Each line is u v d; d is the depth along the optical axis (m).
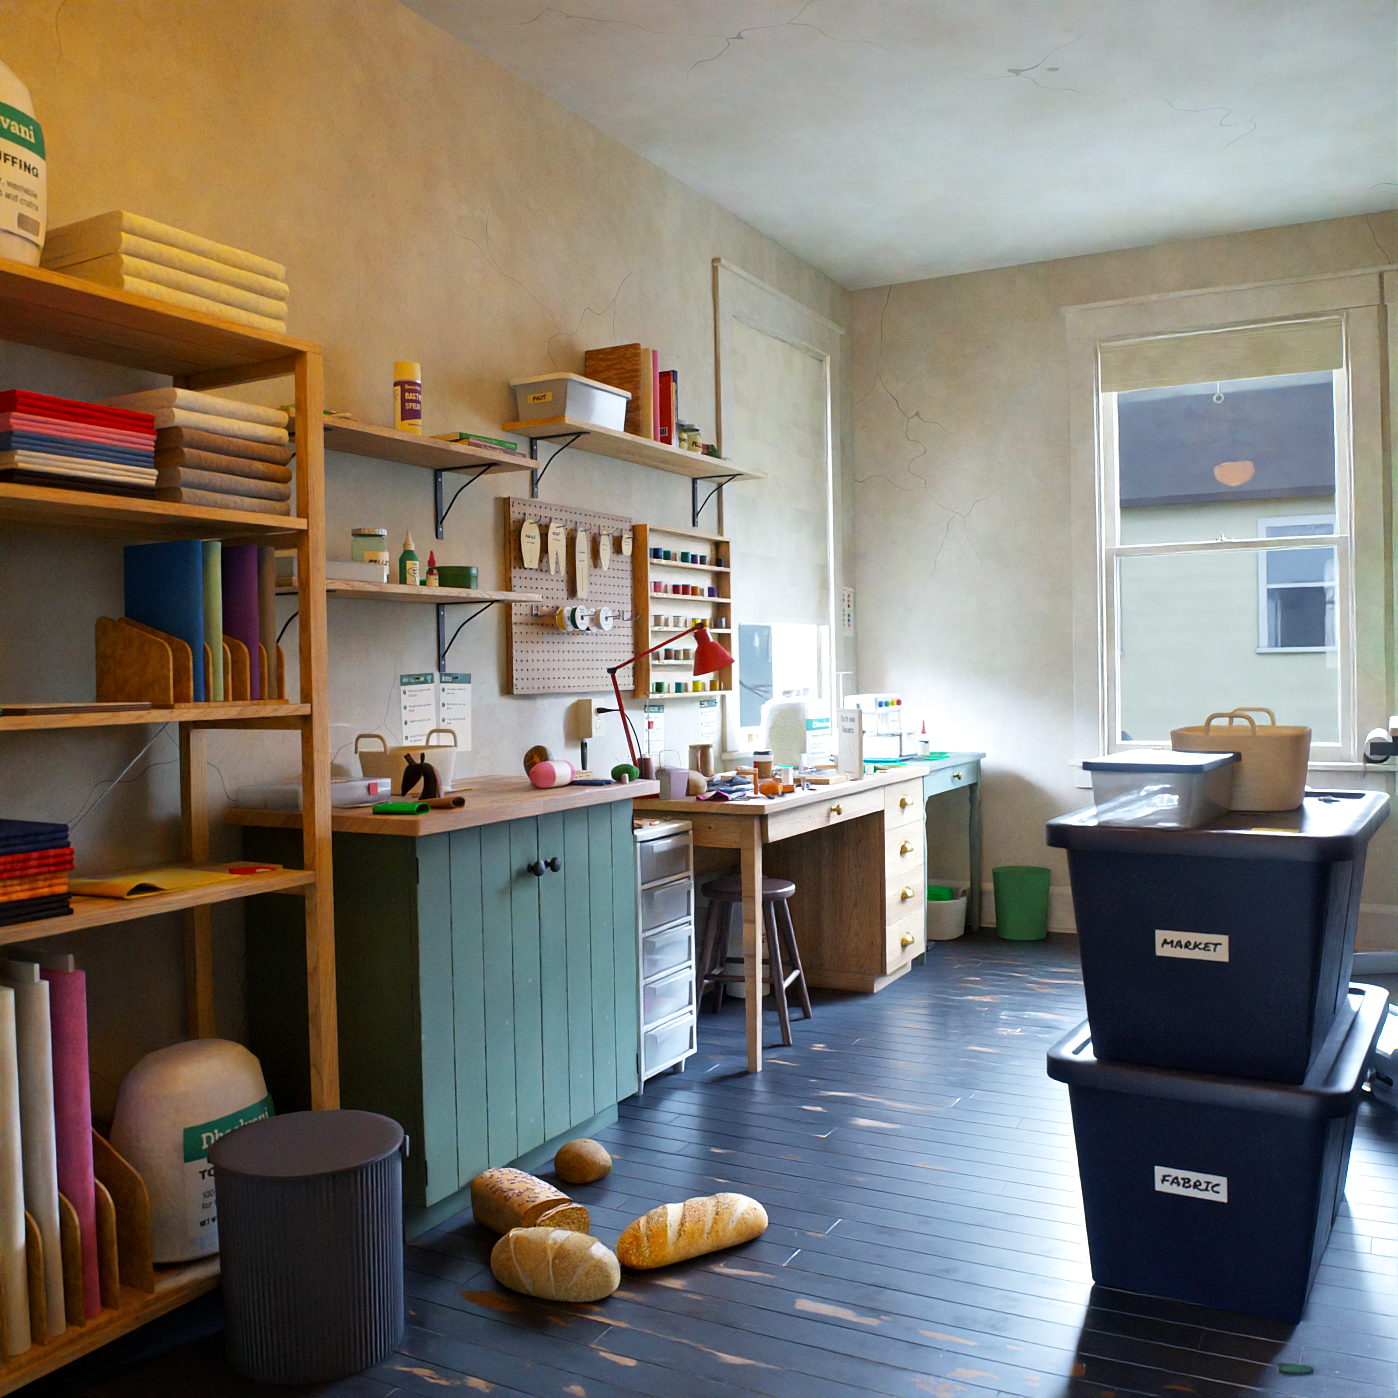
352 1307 2.054
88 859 2.430
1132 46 3.494
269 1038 2.705
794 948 4.134
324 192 2.981
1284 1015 2.130
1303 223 4.936
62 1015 2.009
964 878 5.641
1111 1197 2.283
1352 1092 2.069
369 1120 2.263
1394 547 4.801
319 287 2.968
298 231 2.910
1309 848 2.046
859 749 4.307
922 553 5.700
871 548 5.811
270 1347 2.024
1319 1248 2.286
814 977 4.579
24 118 1.942
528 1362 2.091
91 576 2.442
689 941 3.637
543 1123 2.862
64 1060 2.010
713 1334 2.175
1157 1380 1.989
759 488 4.994
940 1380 2.013
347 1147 2.136
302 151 2.919
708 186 4.524
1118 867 2.247
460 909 2.619
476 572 3.203
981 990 4.480
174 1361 2.091
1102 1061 2.258
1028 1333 2.151
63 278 1.949
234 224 2.747
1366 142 4.145
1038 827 5.484
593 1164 2.842
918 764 4.887
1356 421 4.852
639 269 4.223
